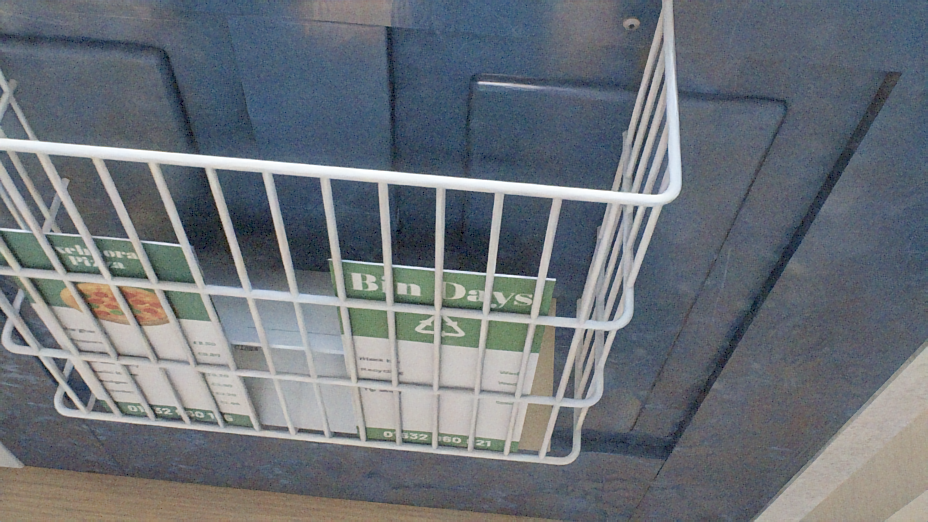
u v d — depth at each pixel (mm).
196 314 474
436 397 522
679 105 493
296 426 593
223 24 482
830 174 537
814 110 496
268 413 598
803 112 498
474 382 510
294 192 581
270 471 1031
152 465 1052
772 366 719
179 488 1097
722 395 769
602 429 863
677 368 762
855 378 724
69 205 391
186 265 433
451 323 456
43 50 500
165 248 422
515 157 541
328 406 601
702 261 614
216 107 538
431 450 592
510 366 490
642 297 659
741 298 662
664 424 859
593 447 902
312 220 605
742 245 607
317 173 357
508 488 1007
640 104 469
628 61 479
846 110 494
